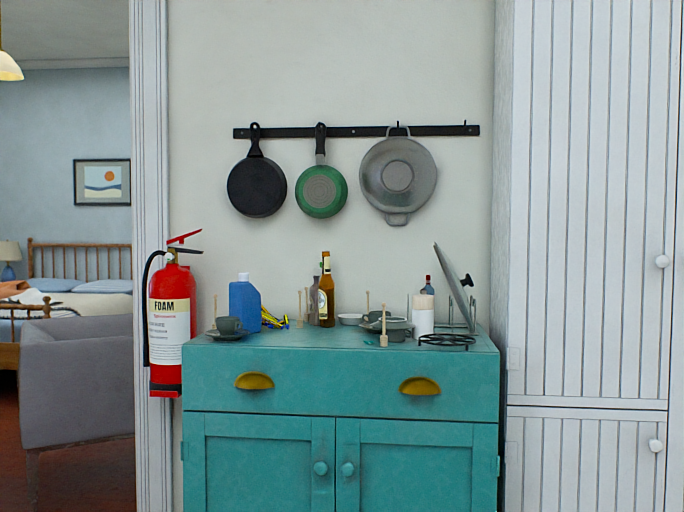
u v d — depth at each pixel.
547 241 1.487
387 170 1.762
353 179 1.870
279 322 1.777
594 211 1.468
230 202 1.917
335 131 1.860
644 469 1.490
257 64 1.883
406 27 1.826
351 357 1.447
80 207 5.896
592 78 1.451
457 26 1.809
